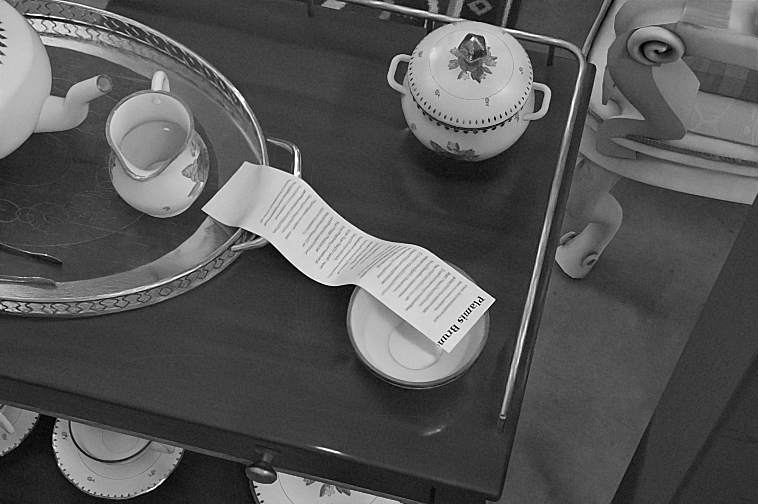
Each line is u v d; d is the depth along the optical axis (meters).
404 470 1.130
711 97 1.701
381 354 1.152
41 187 1.230
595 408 1.940
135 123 1.179
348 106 1.269
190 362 1.167
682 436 1.000
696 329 1.060
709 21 1.444
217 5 1.313
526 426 1.929
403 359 1.162
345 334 1.178
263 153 1.213
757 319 0.792
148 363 1.166
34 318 1.182
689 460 0.937
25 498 1.615
